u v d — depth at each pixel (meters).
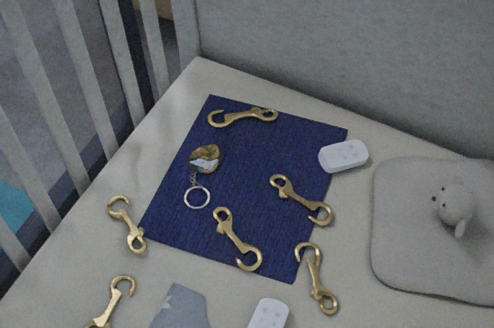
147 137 0.770
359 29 0.694
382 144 0.742
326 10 0.697
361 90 0.775
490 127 0.701
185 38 0.868
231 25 0.804
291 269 0.651
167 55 1.627
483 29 0.597
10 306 0.648
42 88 0.618
